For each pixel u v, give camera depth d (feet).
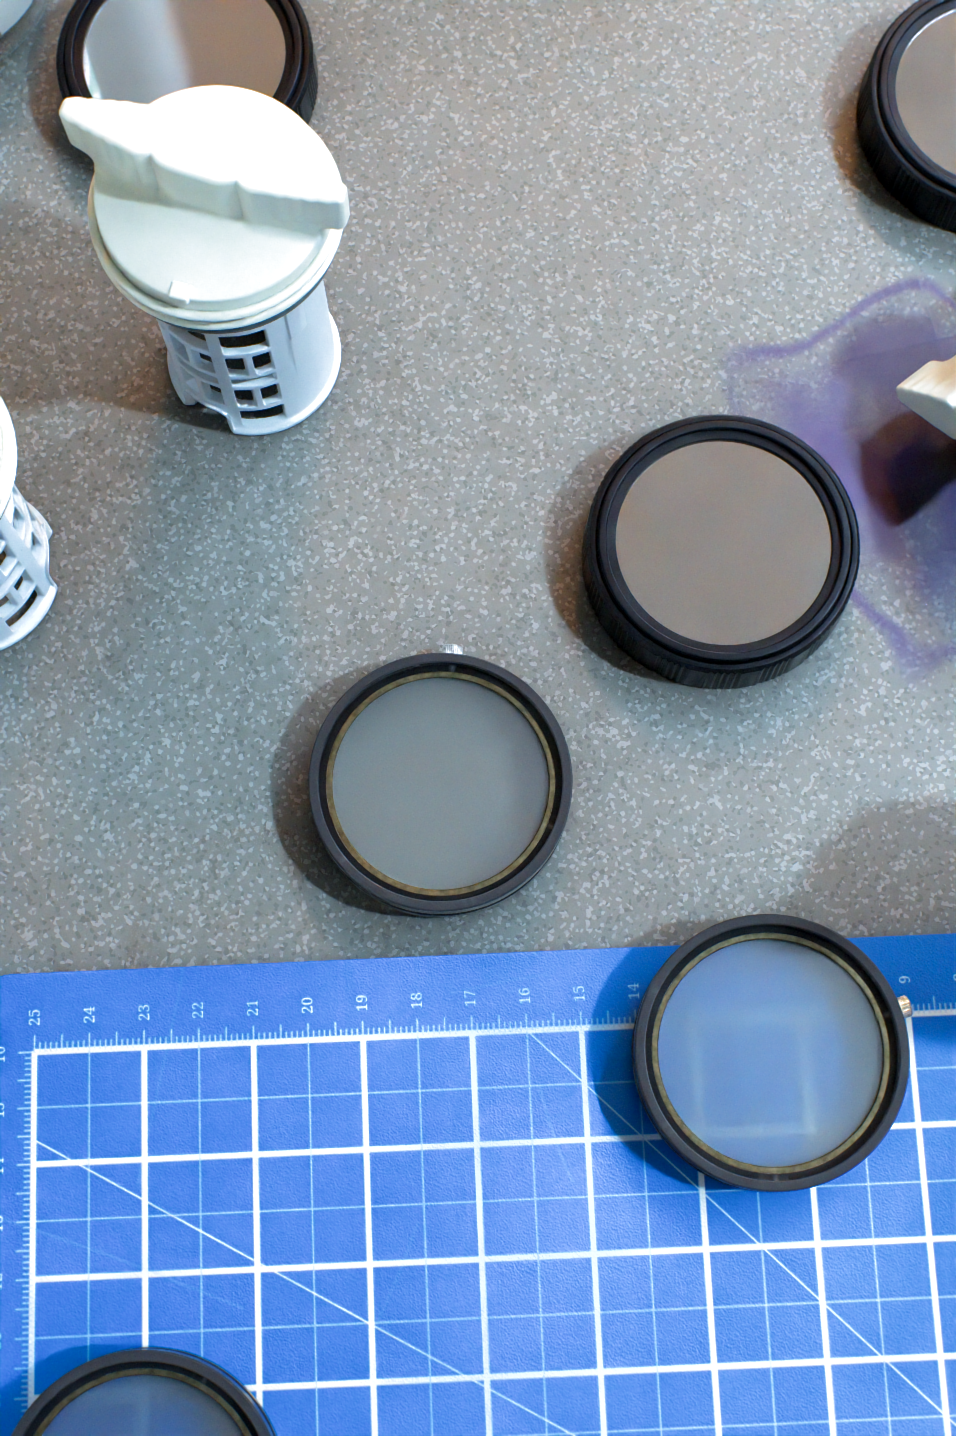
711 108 1.718
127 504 1.631
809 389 1.655
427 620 1.607
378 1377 1.457
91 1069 1.510
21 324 1.669
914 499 1.632
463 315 1.671
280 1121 1.501
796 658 1.563
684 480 1.589
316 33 1.735
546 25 1.737
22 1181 1.491
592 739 1.584
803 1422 1.450
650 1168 1.493
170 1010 1.521
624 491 1.584
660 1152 1.496
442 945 1.544
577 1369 1.459
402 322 1.670
